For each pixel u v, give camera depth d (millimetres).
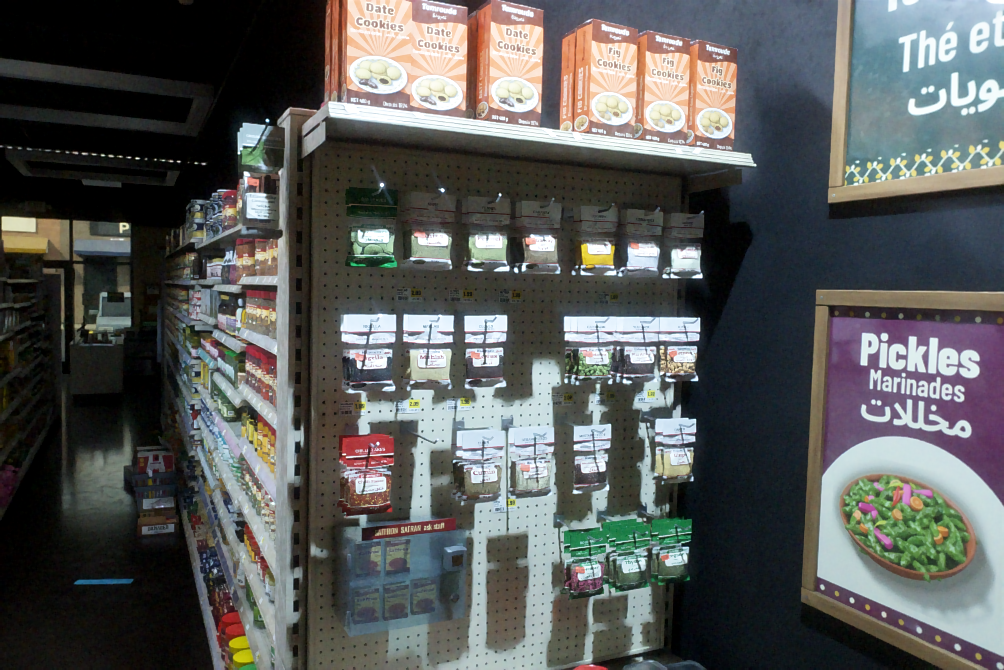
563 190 1922
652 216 1862
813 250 1794
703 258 2139
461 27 1625
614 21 2527
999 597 1406
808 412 1809
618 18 2506
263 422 3076
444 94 1619
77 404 11498
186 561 5164
